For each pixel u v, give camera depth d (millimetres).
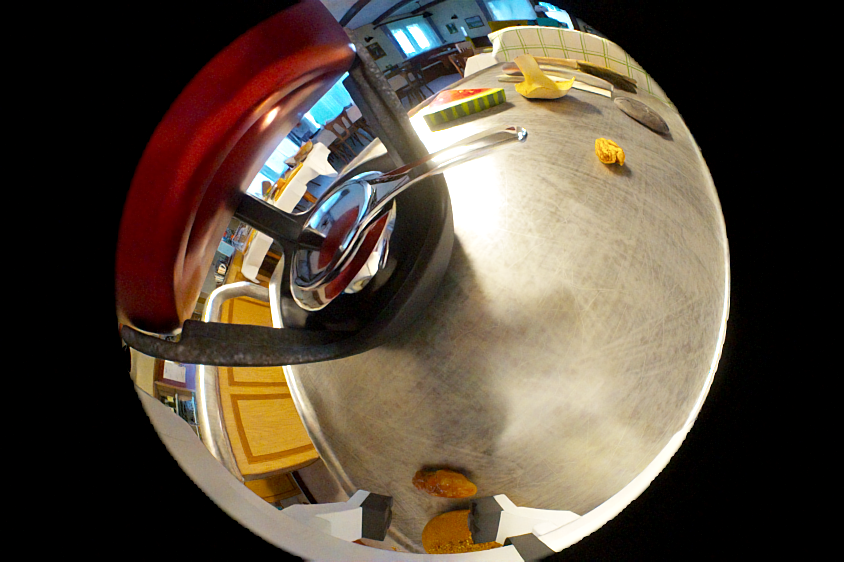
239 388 665
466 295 98
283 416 777
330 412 114
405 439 83
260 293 218
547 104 114
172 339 427
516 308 84
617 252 62
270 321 1418
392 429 89
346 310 83
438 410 83
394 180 81
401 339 108
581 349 61
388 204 80
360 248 77
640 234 55
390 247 79
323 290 82
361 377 112
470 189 121
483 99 139
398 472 75
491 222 105
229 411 481
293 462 531
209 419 50
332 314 85
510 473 51
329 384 123
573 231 79
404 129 72
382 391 101
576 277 72
